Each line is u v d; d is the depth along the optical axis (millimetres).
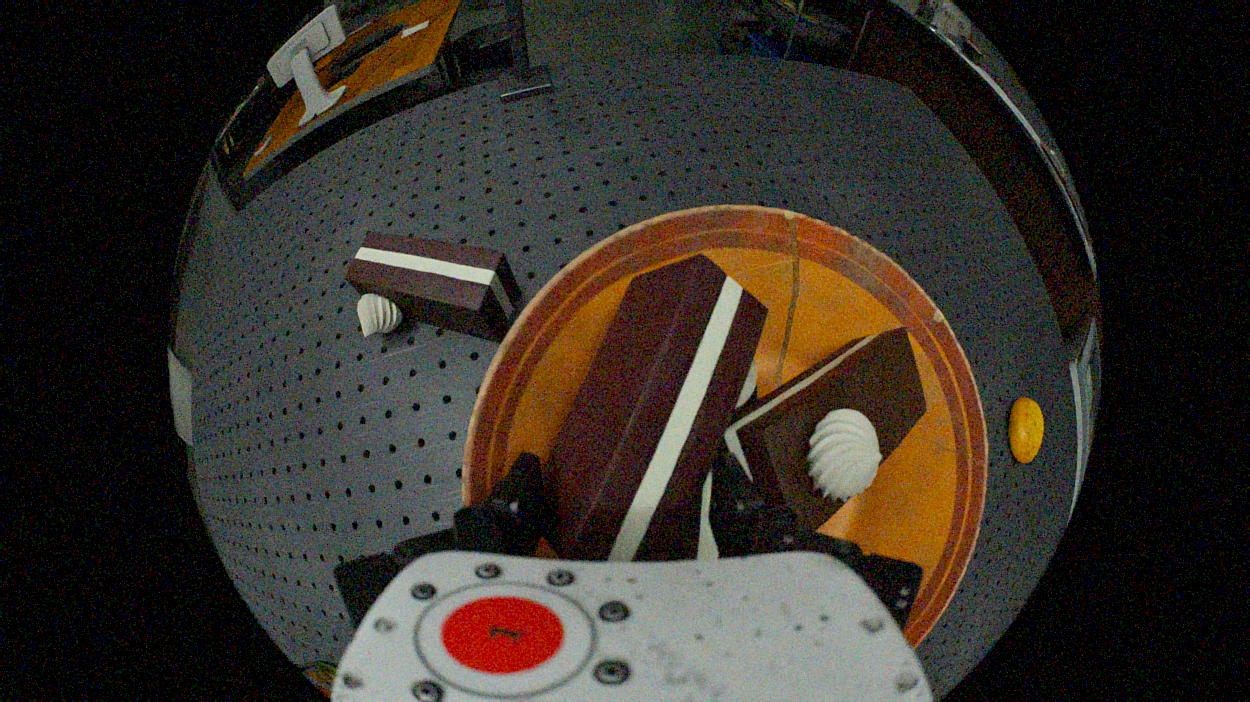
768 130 366
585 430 150
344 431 231
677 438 137
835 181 343
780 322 236
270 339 252
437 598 53
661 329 141
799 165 347
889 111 430
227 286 272
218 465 192
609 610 55
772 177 336
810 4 1346
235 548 159
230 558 147
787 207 322
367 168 331
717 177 330
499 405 157
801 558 70
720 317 148
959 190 377
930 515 161
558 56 1895
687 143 346
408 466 227
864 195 340
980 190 391
